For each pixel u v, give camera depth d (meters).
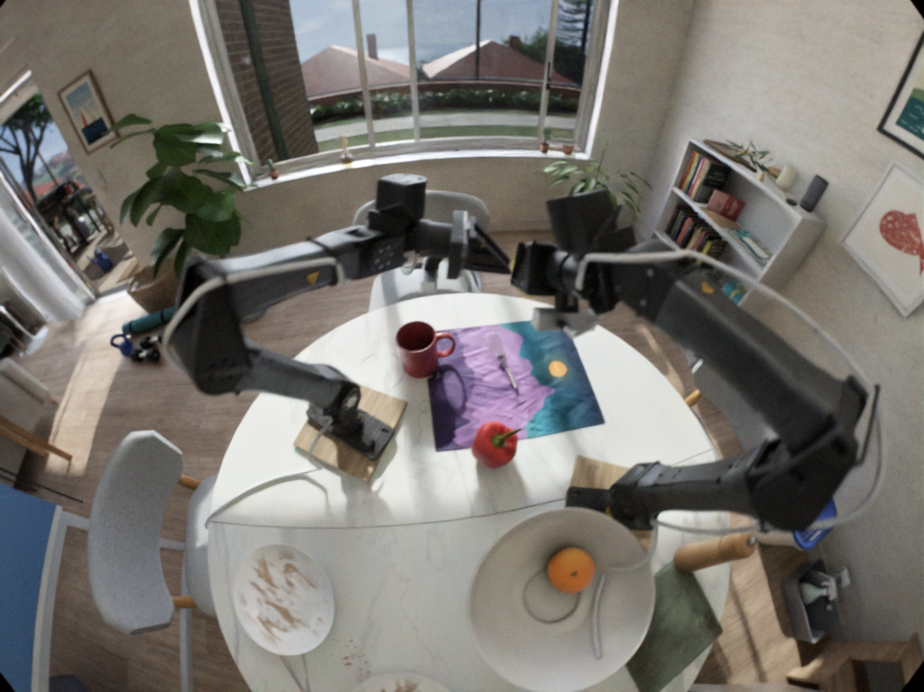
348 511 0.505
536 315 0.406
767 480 0.171
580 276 0.313
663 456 0.555
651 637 0.338
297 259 0.315
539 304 0.819
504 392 0.660
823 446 0.123
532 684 0.271
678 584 0.387
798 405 0.148
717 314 0.204
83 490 0.979
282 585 0.404
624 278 0.281
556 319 0.402
